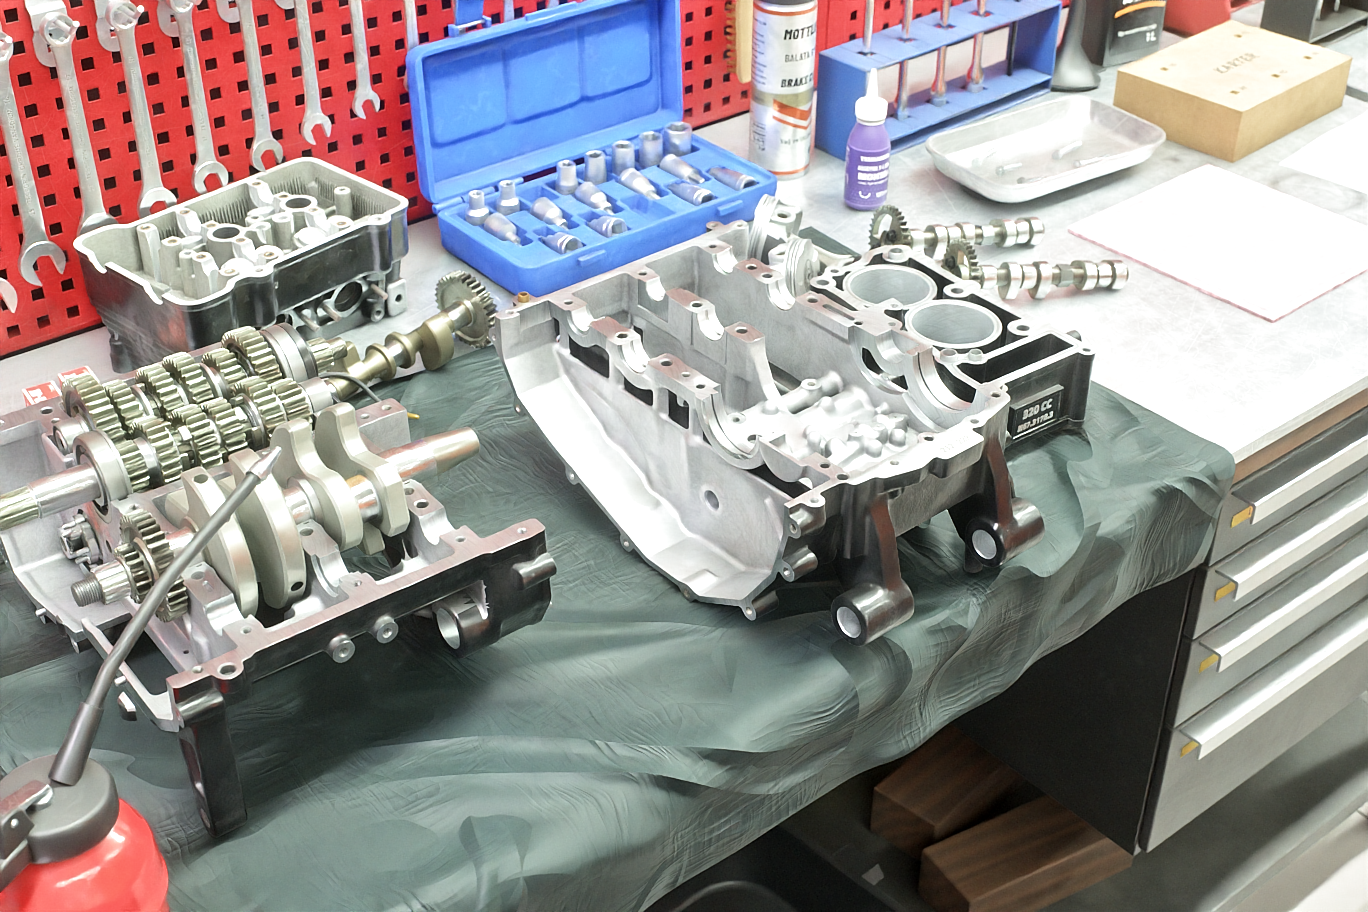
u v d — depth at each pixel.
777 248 1.645
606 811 1.124
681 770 1.155
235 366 1.268
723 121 2.075
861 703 1.244
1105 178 1.902
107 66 1.523
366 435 1.249
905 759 2.212
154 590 0.982
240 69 1.606
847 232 1.793
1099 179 1.900
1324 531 1.675
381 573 1.325
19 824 0.910
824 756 1.253
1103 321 1.648
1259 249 1.760
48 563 1.293
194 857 1.090
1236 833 2.112
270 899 1.063
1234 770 1.865
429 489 1.413
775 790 1.227
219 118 1.653
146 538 1.079
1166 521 1.443
